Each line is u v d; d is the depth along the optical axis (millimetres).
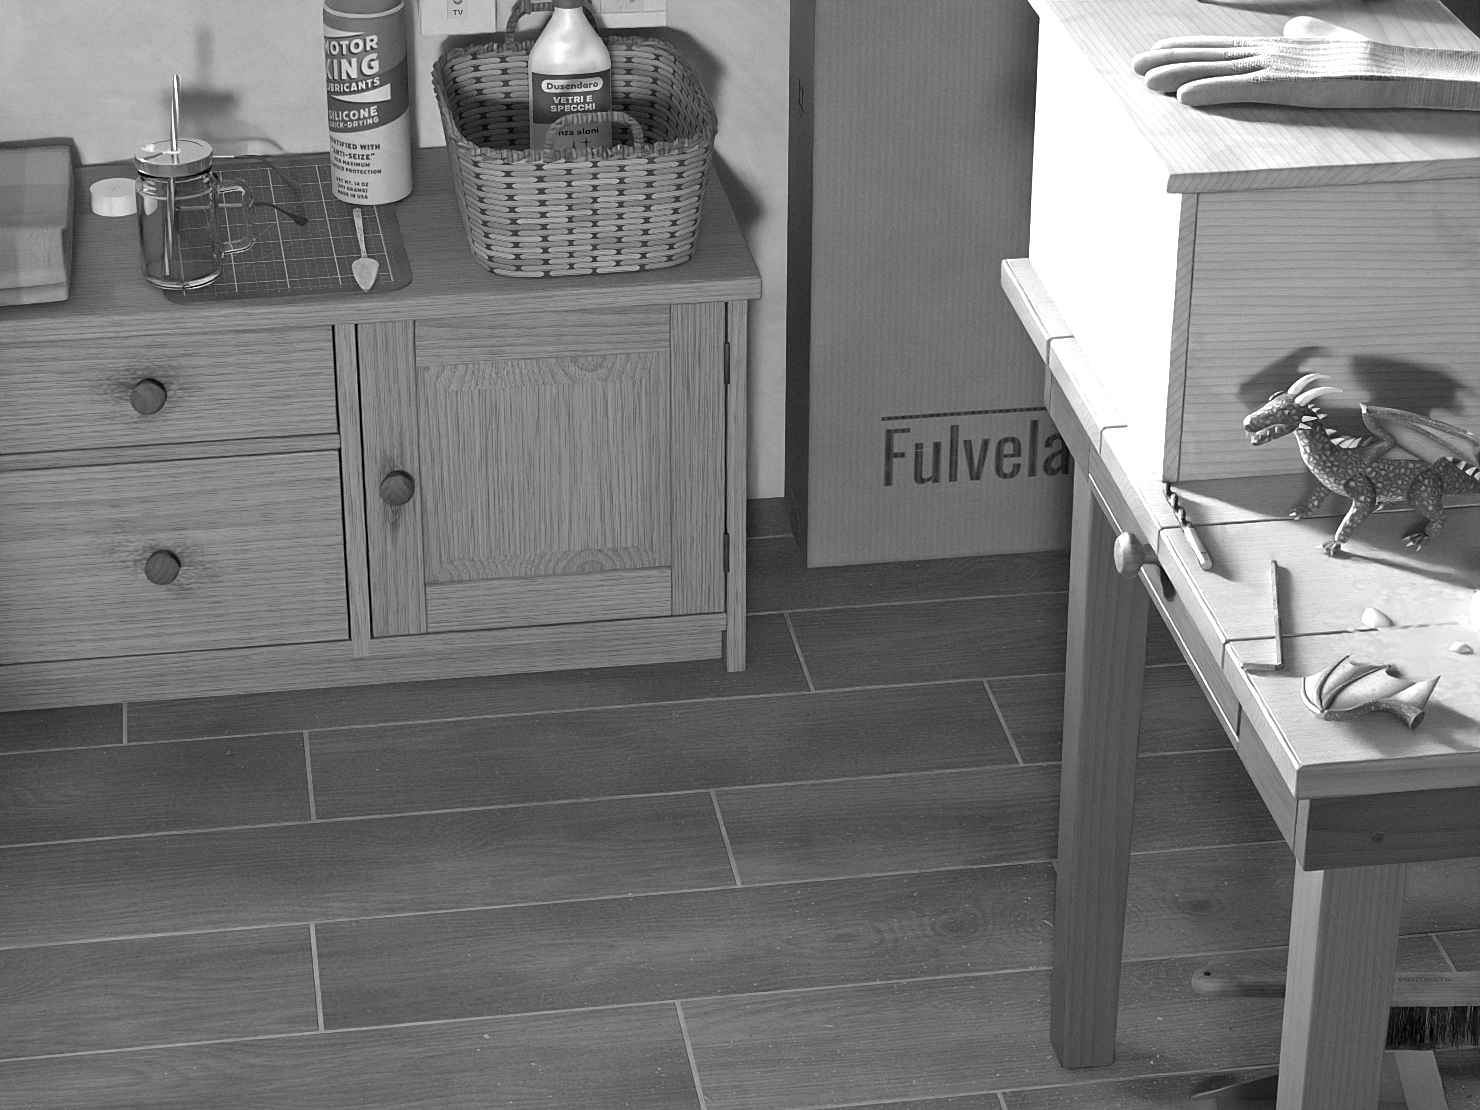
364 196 3541
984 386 3748
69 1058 3010
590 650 3608
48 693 3532
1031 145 3624
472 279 3386
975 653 3650
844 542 3808
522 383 3426
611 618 3561
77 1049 3022
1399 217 2336
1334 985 2245
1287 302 2353
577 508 3498
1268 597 2257
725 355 3438
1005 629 3697
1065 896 2932
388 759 3455
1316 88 2385
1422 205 2335
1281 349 2369
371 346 3379
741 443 3491
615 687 3584
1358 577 2282
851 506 3789
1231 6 2595
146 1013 3070
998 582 3791
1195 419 2383
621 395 3448
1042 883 3261
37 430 3365
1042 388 3759
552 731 3505
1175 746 3484
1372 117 2388
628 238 3379
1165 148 2334
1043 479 3810
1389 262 2351
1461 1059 3016
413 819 3356
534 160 3309
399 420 3420
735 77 3729
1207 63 2421
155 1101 2956
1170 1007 3084
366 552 3483
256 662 3520
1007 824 3352
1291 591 2264
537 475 3474
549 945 3166
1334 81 2383
